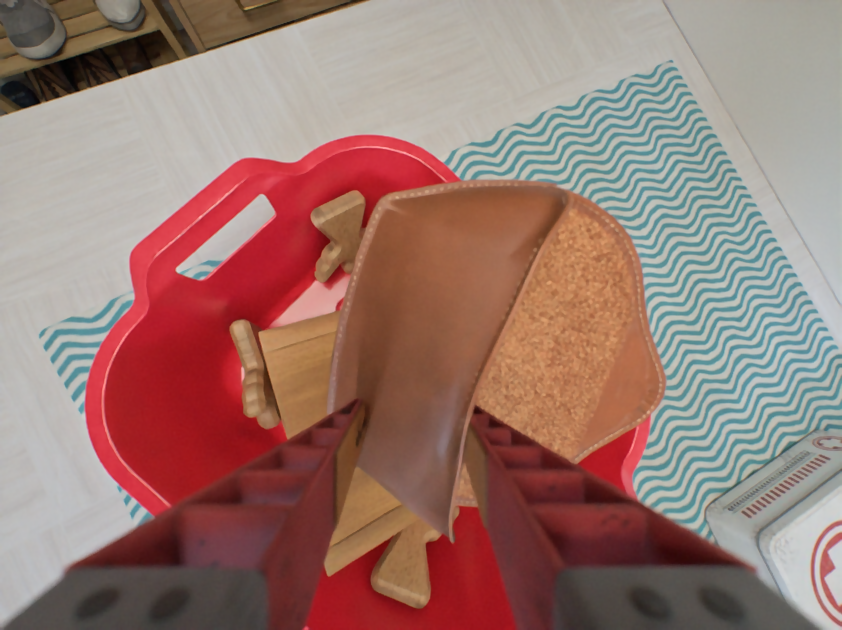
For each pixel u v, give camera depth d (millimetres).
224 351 329
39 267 337
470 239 119
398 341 132
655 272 437
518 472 80
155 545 61
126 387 226
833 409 451
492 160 423
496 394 165
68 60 1046
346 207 284
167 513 63
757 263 462
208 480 241
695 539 56
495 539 84
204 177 371
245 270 269
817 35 385
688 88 483
